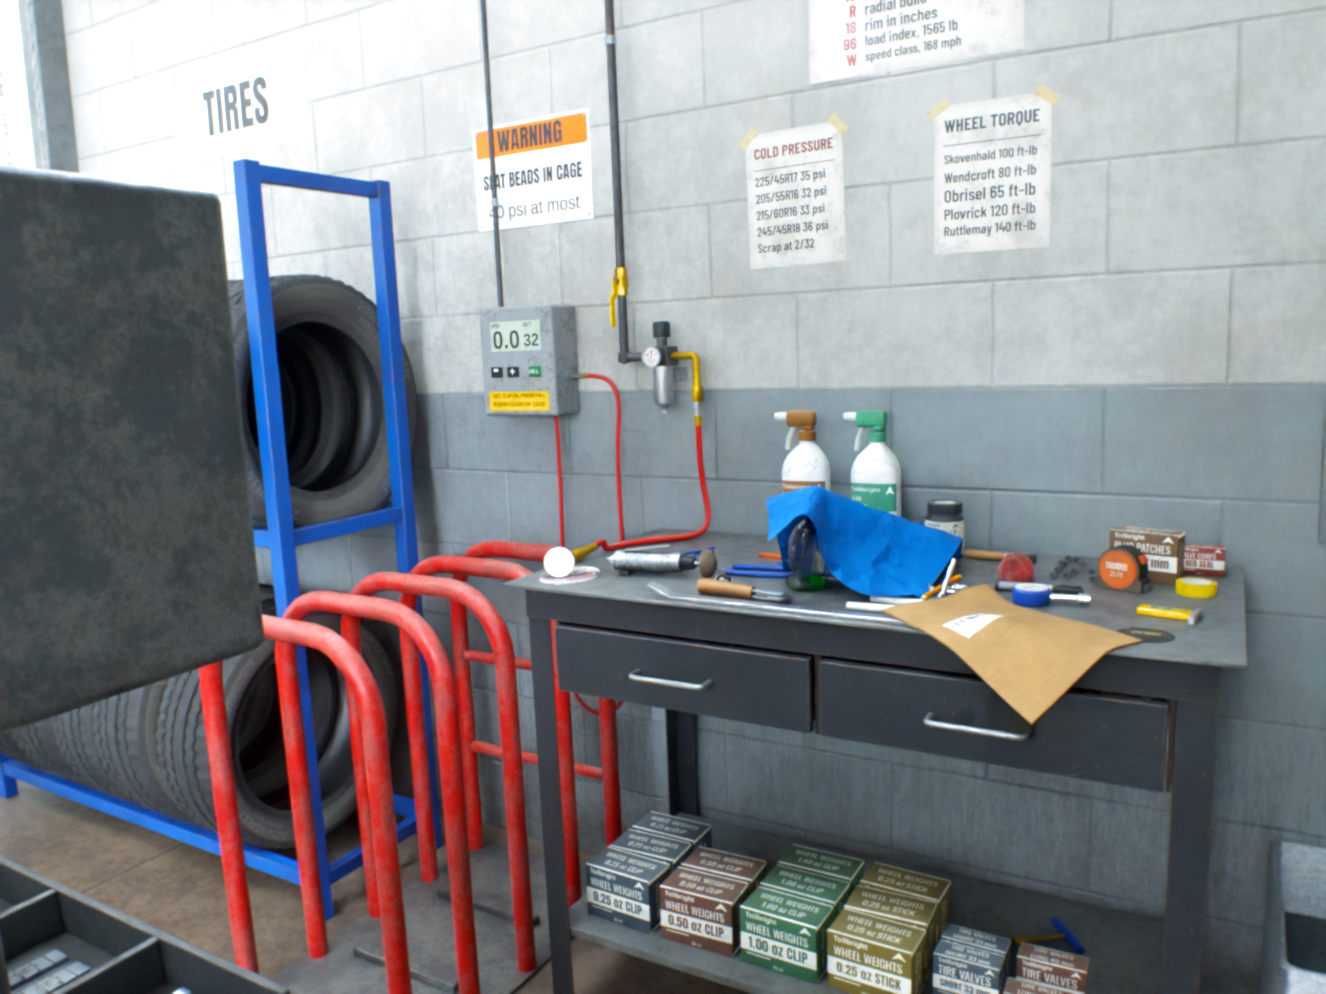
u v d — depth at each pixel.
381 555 2.826
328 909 2.324
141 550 0.497
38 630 0.454
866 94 1.941
